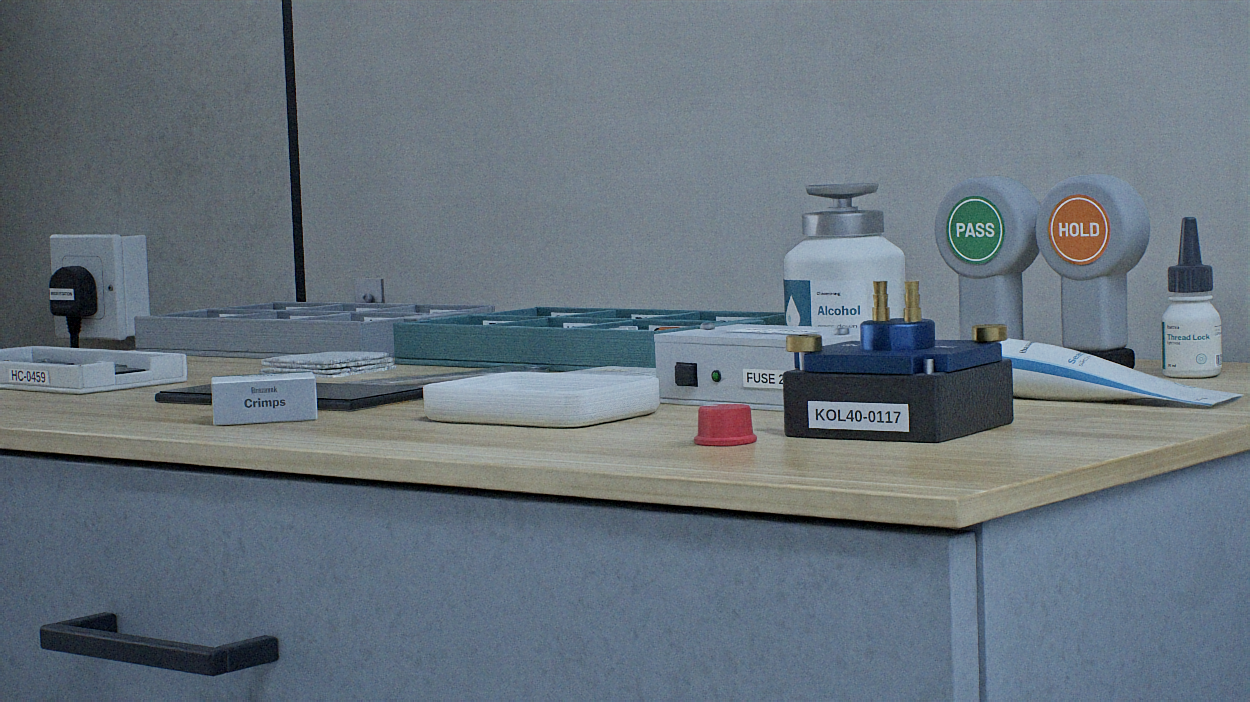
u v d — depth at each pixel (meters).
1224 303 1.450
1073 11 1.494
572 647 1.090
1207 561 1.120
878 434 1.127
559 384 1.306
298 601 1.196
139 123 2.033
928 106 1.563
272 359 1.551
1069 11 1.496
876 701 0.991
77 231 2.094
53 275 2.032
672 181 1.695
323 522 1.181
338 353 1.573
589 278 1.749
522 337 1.521
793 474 1.033
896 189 1.583
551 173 1.762
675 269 1.700
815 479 1.016
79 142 2.082
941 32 1.552
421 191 1.842
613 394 1.234
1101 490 1.046
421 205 1.844
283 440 1.214
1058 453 1.067
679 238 1.696
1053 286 1.519
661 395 1.311
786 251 1.641
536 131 1.767
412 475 1.135
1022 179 1.526
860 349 1.157
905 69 1.571
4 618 1.342
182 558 1.247
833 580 0.999
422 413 1.309
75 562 1.300
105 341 2.084
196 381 1.529
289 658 1.204
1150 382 1.235
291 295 1.939
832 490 0.991
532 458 1.114
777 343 1.255
